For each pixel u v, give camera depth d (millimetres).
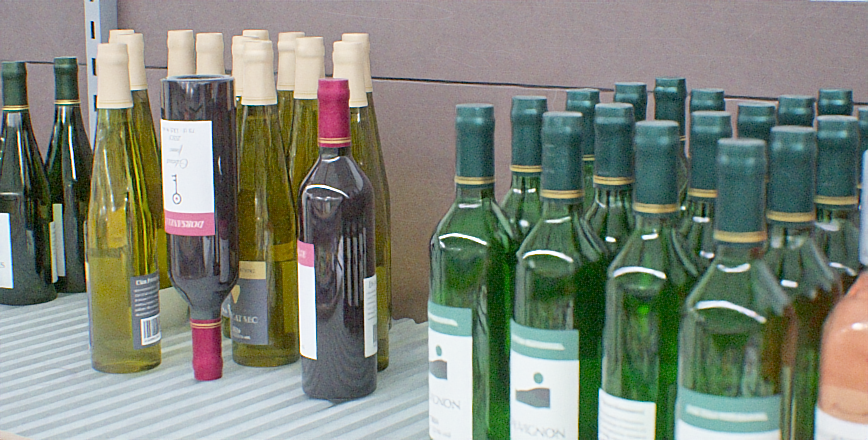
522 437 1100
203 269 1452
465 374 1151
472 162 1145
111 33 1810
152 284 1521
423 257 1772
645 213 1015
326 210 1391
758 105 1135
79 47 2088
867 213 851
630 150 1142
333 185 1391
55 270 1856
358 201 1397
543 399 1083
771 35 1470
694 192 1082
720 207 911
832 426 860
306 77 1575
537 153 1209
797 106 1197
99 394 1452
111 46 1481
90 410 1401
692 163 1081
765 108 1134
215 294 1468
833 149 1034
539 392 1084
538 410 1086
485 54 1678
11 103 1809
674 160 1012
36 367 1550
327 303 1406
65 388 1472
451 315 1148
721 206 910
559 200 1078
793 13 1452
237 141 1474
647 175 1011
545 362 1078
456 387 1156
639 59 1562
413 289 1788
